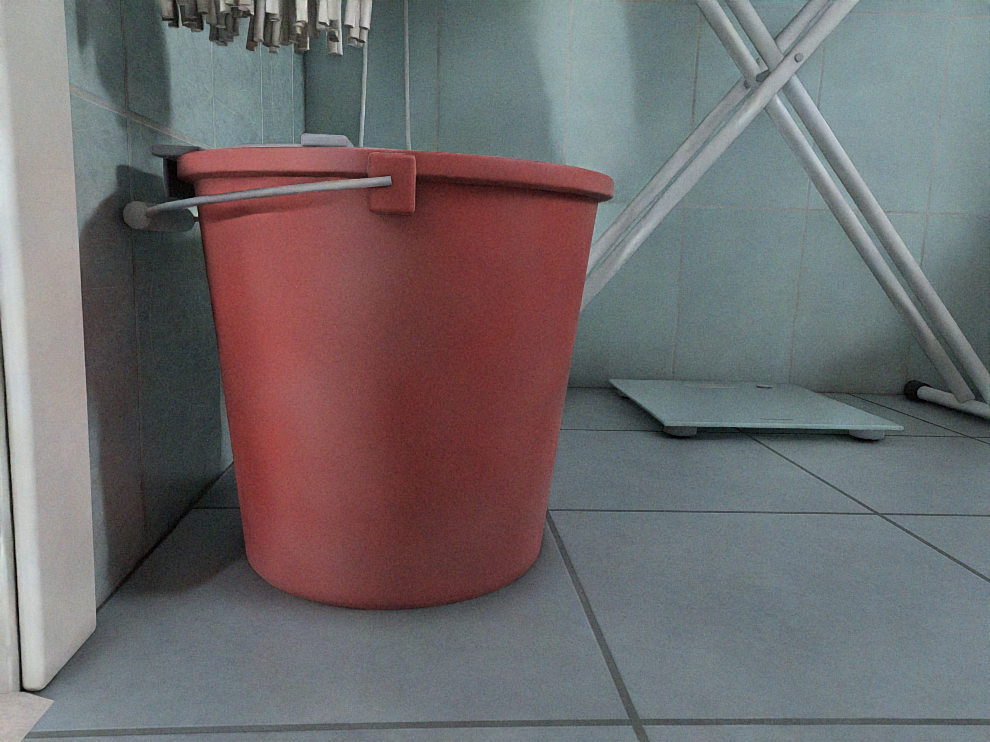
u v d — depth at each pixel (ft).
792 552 1.957
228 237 1.474
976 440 3.269
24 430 1.190
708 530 2.088
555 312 1.574
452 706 1.254
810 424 3.095
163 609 1.546
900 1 3.976
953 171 4.138
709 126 3.563
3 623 1.215
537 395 1.596
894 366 4.290
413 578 1.549
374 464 1.476
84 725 1.181
